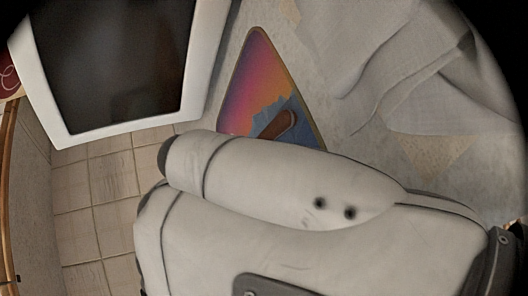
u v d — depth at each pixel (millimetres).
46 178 613
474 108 67
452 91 75
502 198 63
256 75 236
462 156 81
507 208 61
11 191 377
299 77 180
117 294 623
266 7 187
